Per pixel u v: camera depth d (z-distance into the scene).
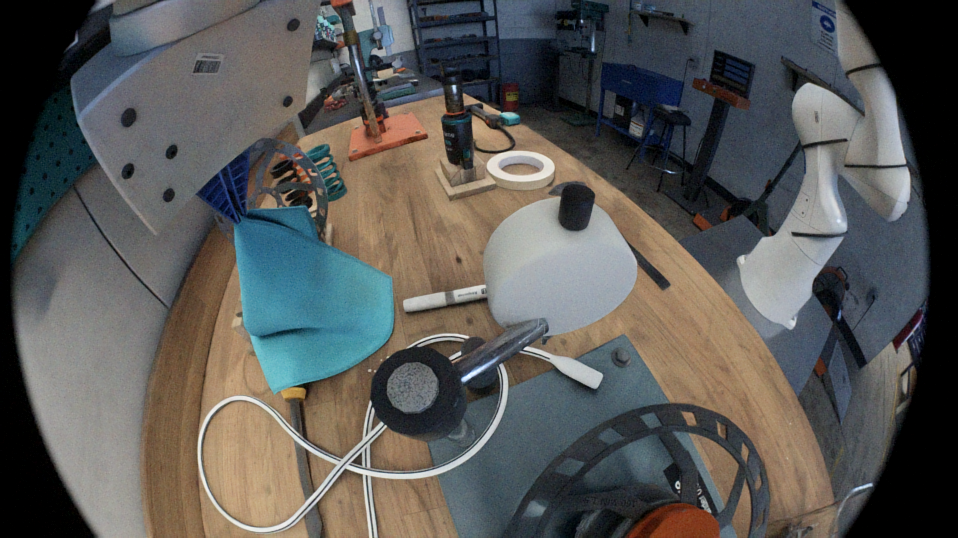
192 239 0.289
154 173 0.050
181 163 0.062
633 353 0.209
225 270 0.348
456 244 0.343
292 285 0.201
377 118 0.617
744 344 0.196
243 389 0.225
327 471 0.174
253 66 0.067
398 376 0.083
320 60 1.421
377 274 0.279
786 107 0.815
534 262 0.077
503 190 0.416
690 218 1.635
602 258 0.077
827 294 0.655
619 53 2.190
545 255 0.076
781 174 0.867
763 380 0.163
